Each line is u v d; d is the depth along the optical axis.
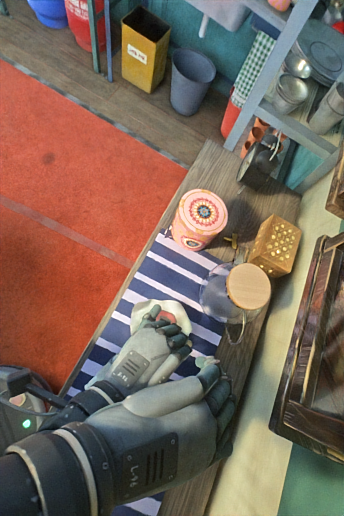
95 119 1.503
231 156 0.692
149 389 0.177
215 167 0.665
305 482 0.300
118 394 0.266
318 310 0.272
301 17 0.440
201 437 0.177
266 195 0.689
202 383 0.193
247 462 0.428
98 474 0.126
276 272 0.589
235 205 0.648
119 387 0.283
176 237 0.549
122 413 0.158
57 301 1.165
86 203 1.339
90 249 1.277
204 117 1.766
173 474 0.164
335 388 0.272
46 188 1.300
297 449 0.333
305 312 0.292
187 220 0.484
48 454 0.119
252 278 0.452
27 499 0.105
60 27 1.615
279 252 0.569
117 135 1.516
